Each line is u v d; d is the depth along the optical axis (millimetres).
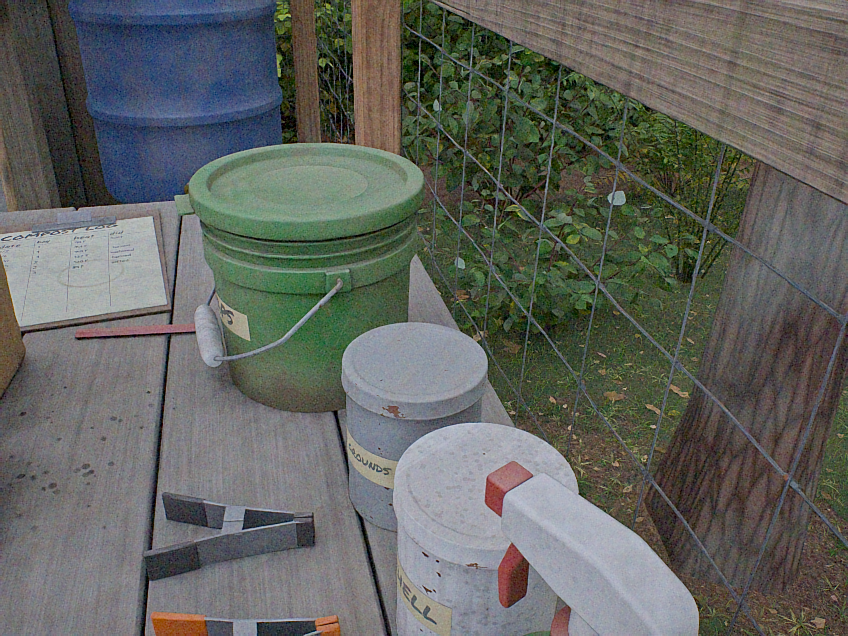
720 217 2734
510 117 2890
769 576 1501
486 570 380
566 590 274
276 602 484
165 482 581
